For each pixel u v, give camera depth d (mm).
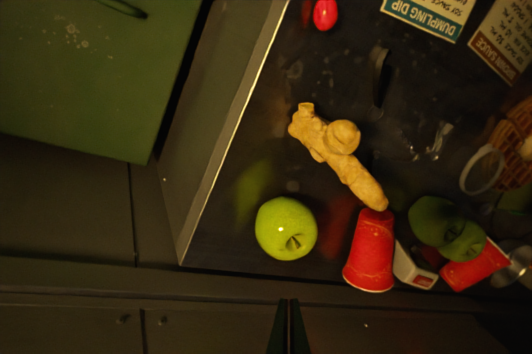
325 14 348
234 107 416
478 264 643
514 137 564
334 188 497
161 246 513
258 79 382
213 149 447
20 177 518
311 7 365
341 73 414
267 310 488
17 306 341
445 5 420
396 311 634
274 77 387
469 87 499
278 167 445
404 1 398
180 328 399
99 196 560
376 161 493
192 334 399
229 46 476
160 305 415
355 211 535
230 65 456
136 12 513
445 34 439
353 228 552
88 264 414
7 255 385
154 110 615
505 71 507
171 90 611
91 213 513
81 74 549
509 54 494
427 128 507
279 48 374
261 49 384
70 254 425
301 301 528
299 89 404
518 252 753
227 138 414
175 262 494
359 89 434
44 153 606
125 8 499
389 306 625
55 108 558
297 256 429
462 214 525
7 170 520
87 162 640
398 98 462
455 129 529
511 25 471
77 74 547
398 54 430
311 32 378
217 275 497
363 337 528
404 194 558
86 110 576
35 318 337
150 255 485
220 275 501
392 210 565
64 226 464
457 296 791
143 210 577
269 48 371
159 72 589
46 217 465
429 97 481
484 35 462
